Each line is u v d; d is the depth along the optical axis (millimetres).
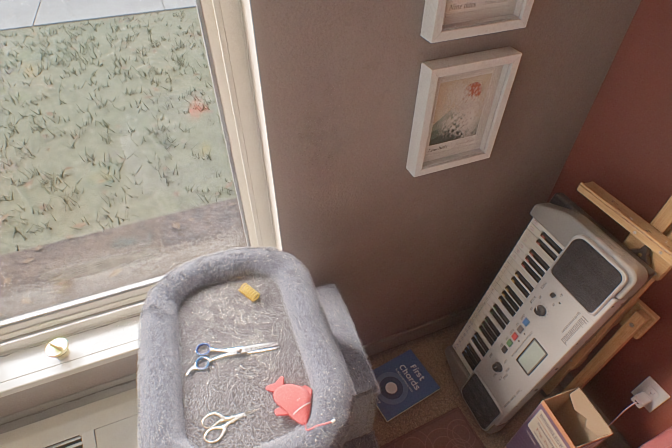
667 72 1016
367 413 1094
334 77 854
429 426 1537
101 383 1220
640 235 1007
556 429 1182
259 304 939
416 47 880
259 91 834
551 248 1195
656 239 978
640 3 1032
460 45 918
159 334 840
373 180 1091
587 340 1160
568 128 1256
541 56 1027
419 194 1198
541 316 1222
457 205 1301
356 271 1330
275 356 849
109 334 1162
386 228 1243
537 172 1346
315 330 847
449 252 1465
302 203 1050
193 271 958
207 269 966
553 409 1327
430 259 1448
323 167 999
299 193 1024
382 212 1188
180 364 837
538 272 1231
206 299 948
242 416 760
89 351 1126
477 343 1524
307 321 862
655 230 1012
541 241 1223
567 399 1295
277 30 751
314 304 897
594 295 1054
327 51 812
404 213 1229
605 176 1245
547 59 1041
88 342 1145
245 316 914
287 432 744
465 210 1335
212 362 840
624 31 1077
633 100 1110
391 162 1072
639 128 1114
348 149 991
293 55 792
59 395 1184
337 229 1164
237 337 880
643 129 1105
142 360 812
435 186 1201
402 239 1310
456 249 1469
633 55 1080
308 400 760
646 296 1222
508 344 1348
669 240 988
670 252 951
